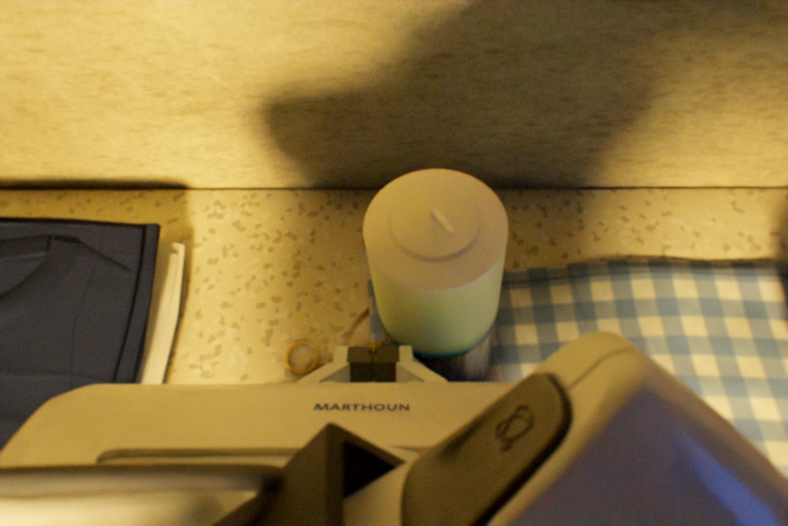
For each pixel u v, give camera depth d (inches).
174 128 16.46
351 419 7.68
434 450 4.22
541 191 17.50
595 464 3.38
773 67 13.77
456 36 13.53
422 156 16.87
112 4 13.31
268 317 16.24
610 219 16.90
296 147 16.84
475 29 13.35
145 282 15.35
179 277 16.43
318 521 3.65
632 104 14.90
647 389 3.46
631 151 16.27
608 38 13.36
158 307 15.77
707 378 14.61
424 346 11.75
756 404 14.23
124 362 14.36
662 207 16.96
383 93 15.03
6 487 4.14
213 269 17.06
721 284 15.64
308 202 17.90
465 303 10.42
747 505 3.57
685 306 15.46
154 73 14.88
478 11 12.97
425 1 12.84
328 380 9.37
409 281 9.96
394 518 3.98
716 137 15.68
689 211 16.84
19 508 5.84
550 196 17.39
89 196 18.59
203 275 16.99
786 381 14.40
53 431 7.28
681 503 3.48
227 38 13.90
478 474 3.81
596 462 3.38
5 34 14.13
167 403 8.03
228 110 15.79
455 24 13.27
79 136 16.93
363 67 14.39
